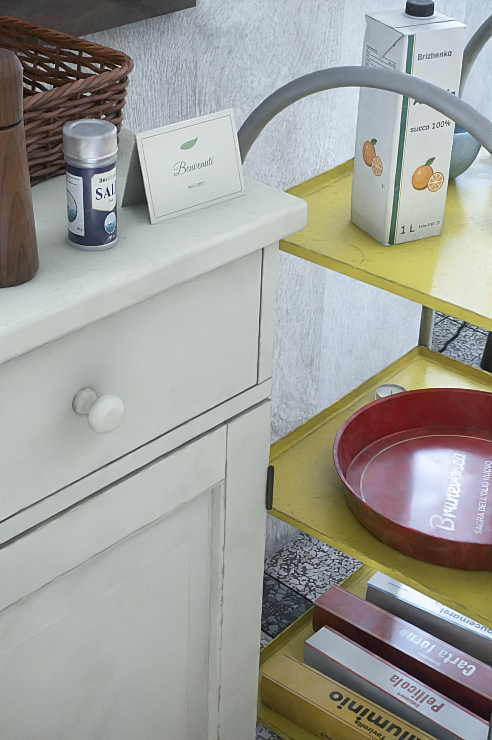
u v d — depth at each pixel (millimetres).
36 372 981
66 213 1080
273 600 2032
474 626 1708
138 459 1112
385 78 1105
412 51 1200
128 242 1038
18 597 1064
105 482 1092
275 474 1512
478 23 2715
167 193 1071
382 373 1692
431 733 1572
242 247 1074
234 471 1223
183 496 1179
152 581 1195
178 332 1086
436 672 1634
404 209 1284
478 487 1496
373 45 1236
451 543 1346
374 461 1533
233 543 1269
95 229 1014
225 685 1360
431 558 1375
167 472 1148
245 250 1079
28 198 950
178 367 1103
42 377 988
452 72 1232
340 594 1745
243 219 1081
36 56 1237
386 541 1400
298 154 1782
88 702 1194
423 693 1601
